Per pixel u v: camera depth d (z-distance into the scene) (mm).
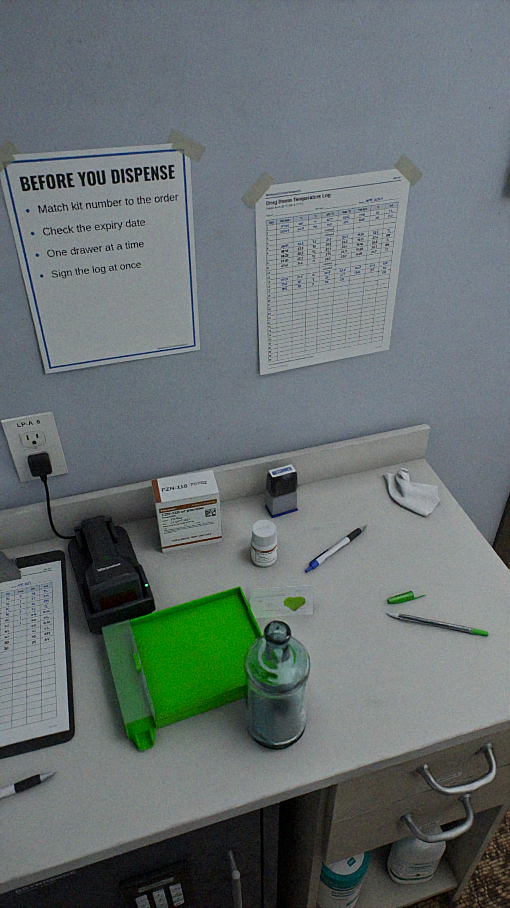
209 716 839
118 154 766
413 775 890
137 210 811
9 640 920
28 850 726
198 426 1047
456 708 845
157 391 984
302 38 748
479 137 883
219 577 1008
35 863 716
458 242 975
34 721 831
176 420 1027
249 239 877
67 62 698
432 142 868
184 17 703
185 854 958
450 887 1399
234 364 994
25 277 822
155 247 846
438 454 1256
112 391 961
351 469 1174
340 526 1086
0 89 695
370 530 1079
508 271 1035
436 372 1124
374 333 1033
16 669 886
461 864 1366
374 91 807
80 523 1067
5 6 655
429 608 961
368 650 910
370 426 1158
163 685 853
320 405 1094
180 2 694
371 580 1001
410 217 927
